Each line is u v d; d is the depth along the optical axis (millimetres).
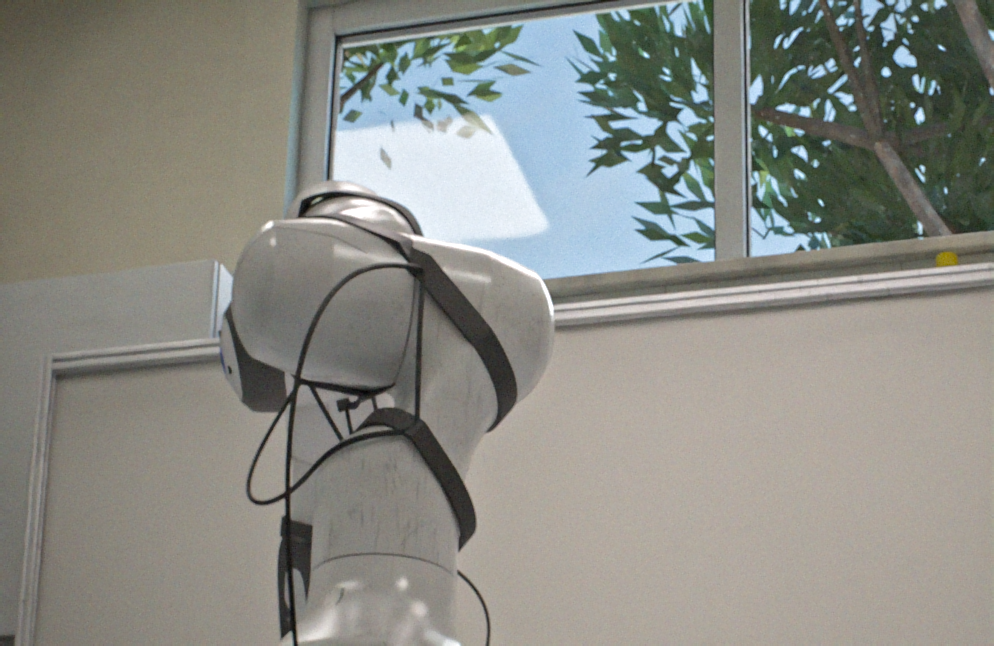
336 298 1806
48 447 3238
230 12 4455
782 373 3076
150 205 4346
